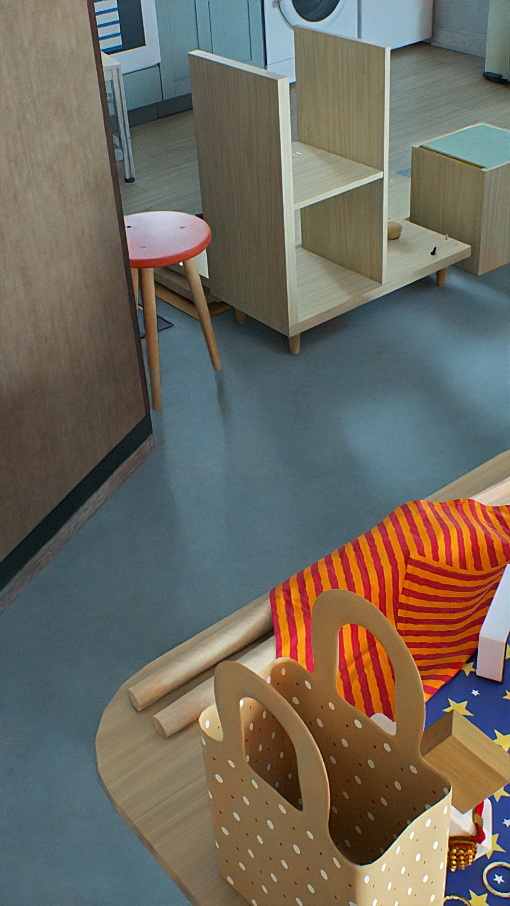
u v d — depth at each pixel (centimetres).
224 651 110.0
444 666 107.8
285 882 79.9
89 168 220.3
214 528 245.4
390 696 105.9
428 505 125.9
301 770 69.3
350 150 300.2
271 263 289.1
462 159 331.8
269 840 78.8
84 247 224.7
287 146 266.3
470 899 87.7
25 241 206.1
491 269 345.7
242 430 277.9
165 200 411.5
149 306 274.1
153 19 459.8
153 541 242.7
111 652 214.8
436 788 76.0
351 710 80.4
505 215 337.7
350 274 319.7
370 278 316.2
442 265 326.4
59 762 192.9
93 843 178.6
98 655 214.3
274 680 85.2
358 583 114.9
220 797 82.5
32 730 199.3
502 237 341.8
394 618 114.4
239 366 304.9
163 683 106.4
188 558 237.2
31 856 177.2
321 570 117.0
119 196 232.7
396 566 116.8
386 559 117.5
